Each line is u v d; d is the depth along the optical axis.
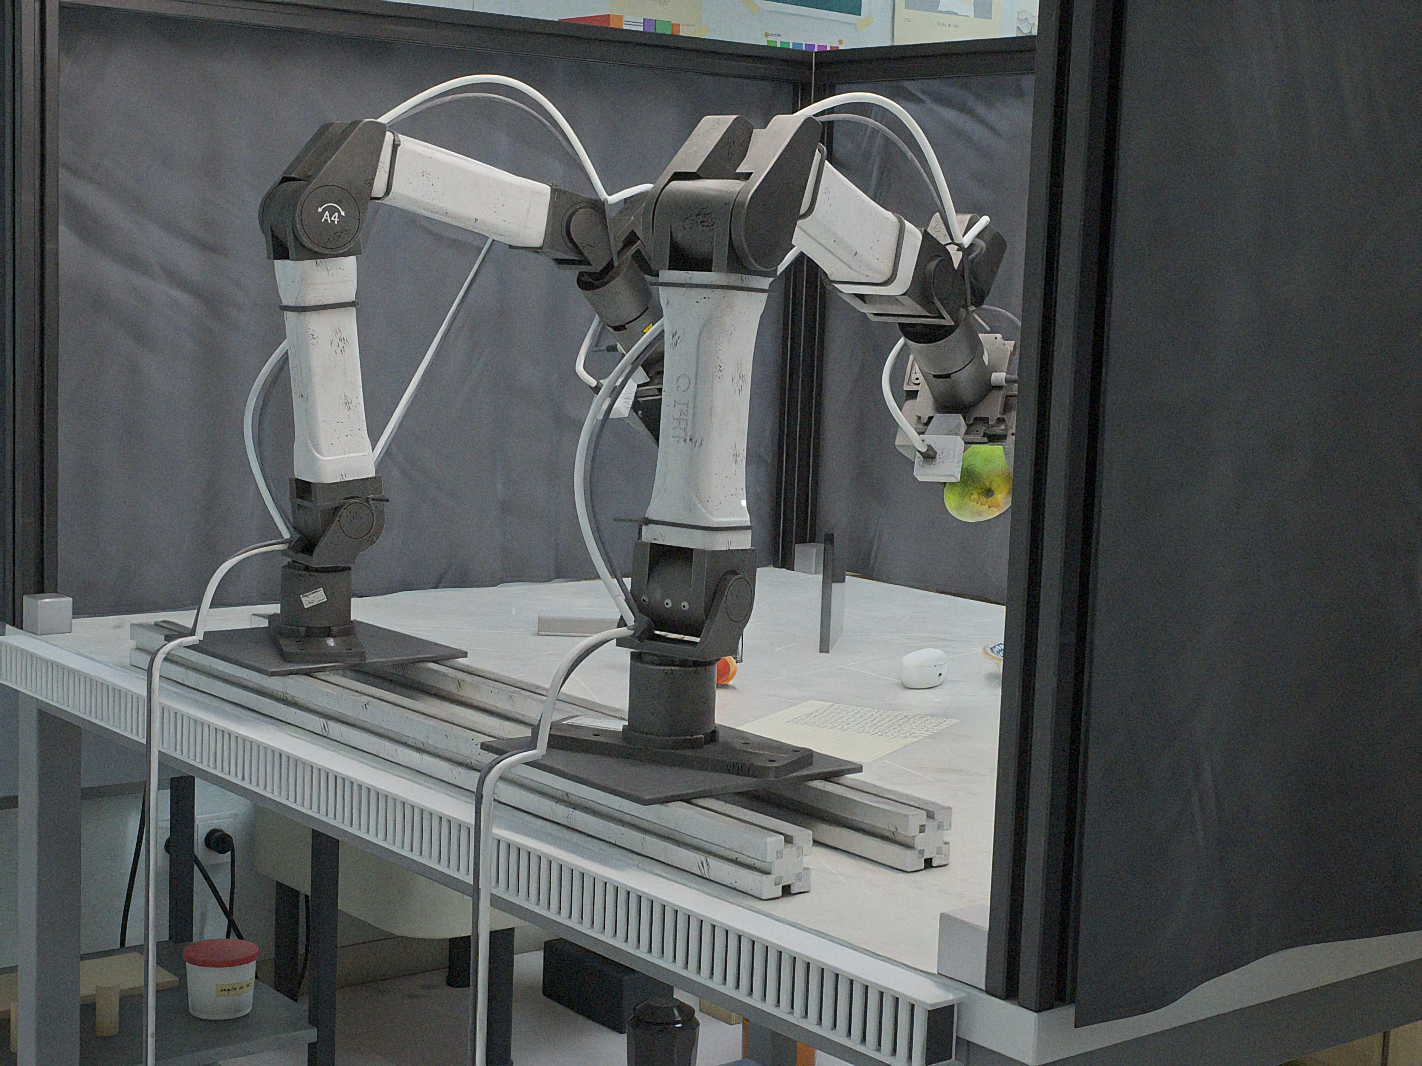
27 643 2.237
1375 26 1.298
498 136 2.650
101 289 2.364
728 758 1.566
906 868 1.499
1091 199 1.178
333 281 1.953
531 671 2.171
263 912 3.838
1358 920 1.387
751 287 1.587
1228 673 1.271
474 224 2.029
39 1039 2.340
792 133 1.589
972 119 2.747
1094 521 1.210
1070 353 1.185
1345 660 1.356
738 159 1.643
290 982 3.761
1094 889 1.201
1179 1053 1.325
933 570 2.827
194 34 2.403
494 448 2.690
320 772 1.772
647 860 1.506
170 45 2.387
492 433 2.685
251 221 2.464
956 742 1.919
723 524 1.593
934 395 1.914
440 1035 3.728
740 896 1.429
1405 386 1.351
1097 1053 1.278
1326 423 1.318
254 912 3.828
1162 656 1.211
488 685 1.882
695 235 1.579
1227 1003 1.332
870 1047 1.286
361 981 3.966
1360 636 1.360
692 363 1.585
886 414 2.862
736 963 1.379
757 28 4.267
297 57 2.468
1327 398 1.315
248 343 2.476
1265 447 1.272
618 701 2.041
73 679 2.128
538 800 1.608
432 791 1.688
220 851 3.723
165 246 2.407
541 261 2.708
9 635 2.318
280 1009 3.260
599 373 2.782
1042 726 1.212
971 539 2.787
